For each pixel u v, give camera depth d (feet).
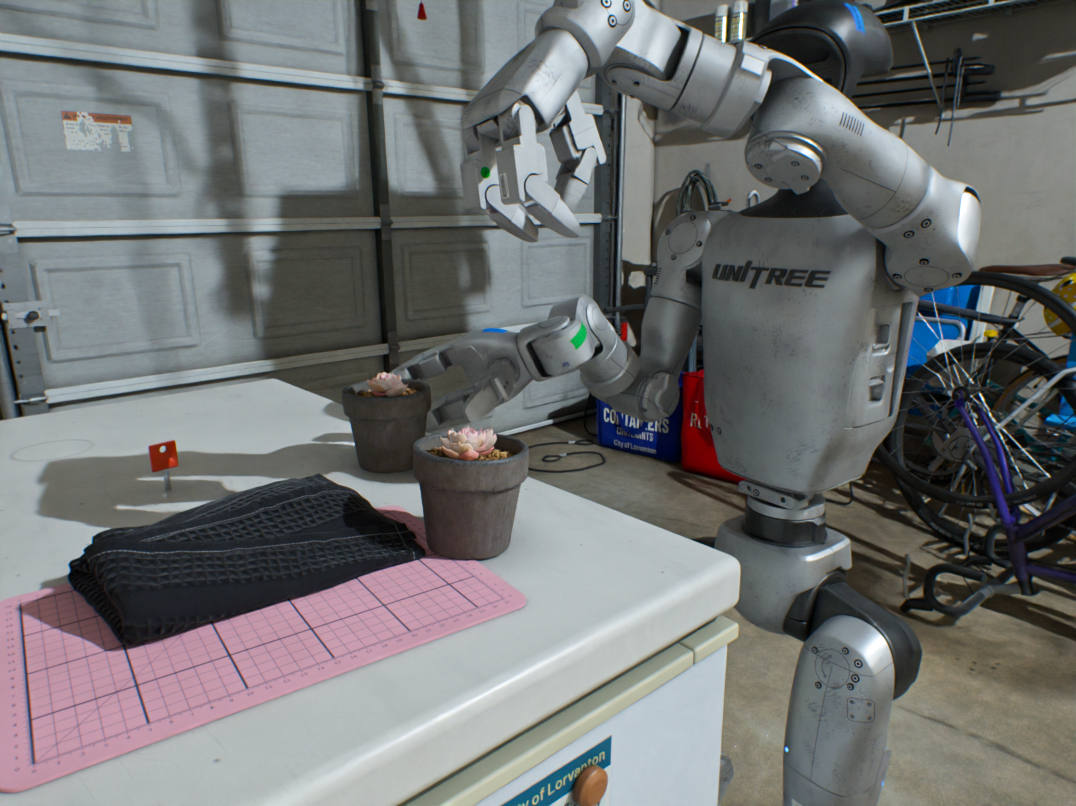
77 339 8.375
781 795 4.942
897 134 10.763
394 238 10.723
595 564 1.887
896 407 2.599
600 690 1.699
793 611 2.736
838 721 2.519
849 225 2.343
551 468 11.134
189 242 8.944
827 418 2.466
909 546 8.510
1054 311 6.328
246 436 2.979
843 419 2.451
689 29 1.863
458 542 1.875
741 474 2.778
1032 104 9.518
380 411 2.444
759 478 2.711
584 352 2.518
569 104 1.786
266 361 9.668
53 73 7.791
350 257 10.327
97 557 1.588
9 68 7.553
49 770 1.201
